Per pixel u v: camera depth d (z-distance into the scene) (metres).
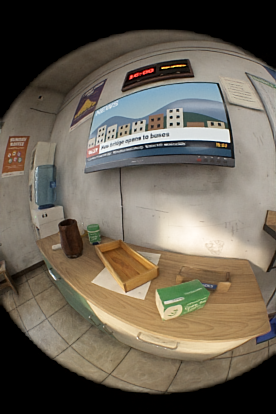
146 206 0.621
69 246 0.418
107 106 0.443
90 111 0.635
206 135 0.341
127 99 0.399
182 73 0.338
